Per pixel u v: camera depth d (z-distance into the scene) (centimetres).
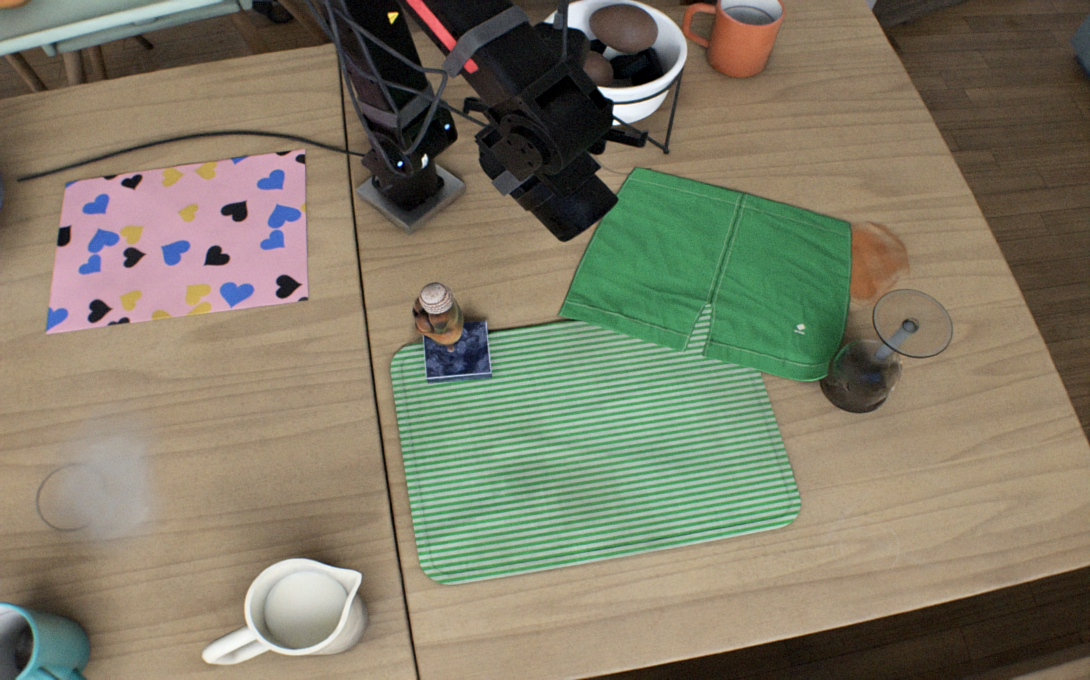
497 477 79.2
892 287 89.9
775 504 79.0
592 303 87.3
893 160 97.4
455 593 74.9
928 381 85.3
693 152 96.5
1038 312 174.9
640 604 75.0
